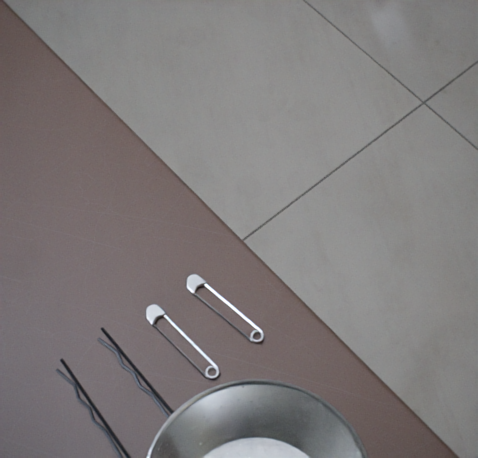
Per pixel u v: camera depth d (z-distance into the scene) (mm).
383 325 1341
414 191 1432
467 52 1541
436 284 1367
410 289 1364
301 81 1516
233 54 1539
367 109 1494
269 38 1552
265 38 1552
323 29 1560
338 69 1526
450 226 1407
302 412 455
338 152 1461
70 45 1547
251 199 1426
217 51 1541
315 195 1429
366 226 1407
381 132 1476
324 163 1452
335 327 1340
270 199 1426
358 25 1563
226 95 1505
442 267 1379
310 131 1477
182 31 1558
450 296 1359
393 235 1401
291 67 1528
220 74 1522
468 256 1386
